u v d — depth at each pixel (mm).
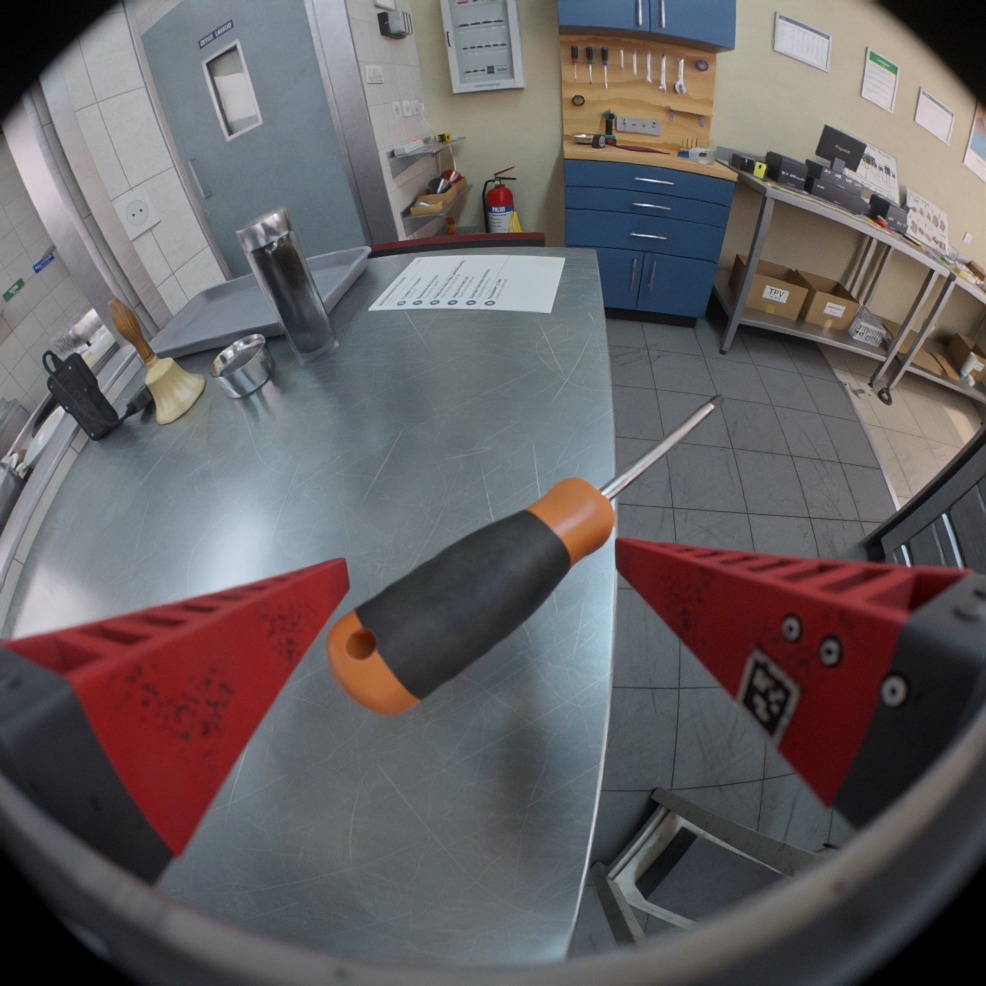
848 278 1524
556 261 427
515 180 1642
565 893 113
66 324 917
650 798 746
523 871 122
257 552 234
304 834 133
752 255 1196
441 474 257
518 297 378
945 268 734
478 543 111
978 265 822
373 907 109
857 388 1500
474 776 154
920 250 808
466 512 239
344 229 1327
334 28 560
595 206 1330
